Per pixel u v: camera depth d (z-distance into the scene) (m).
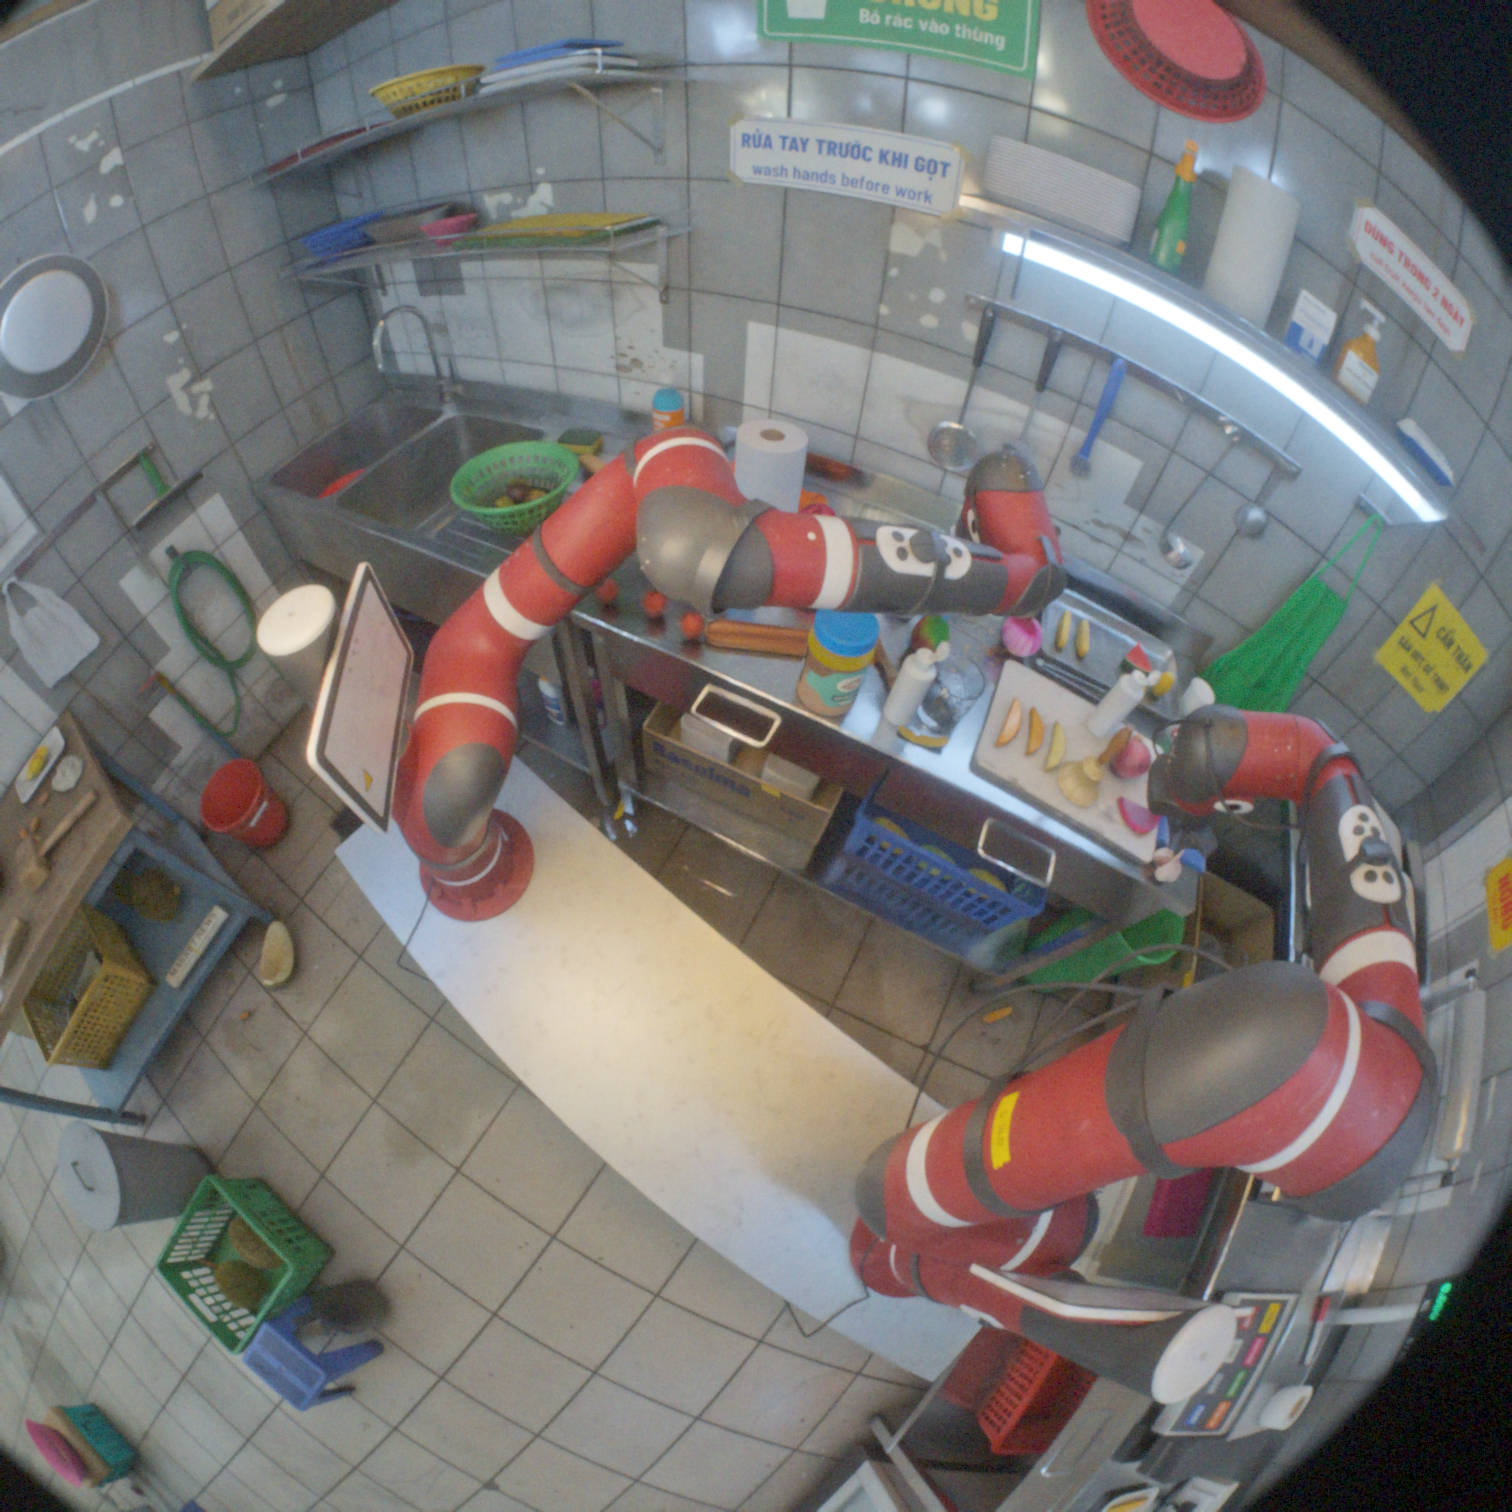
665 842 1.699
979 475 0.589
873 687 0.912
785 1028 0.814
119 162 0.487
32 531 0.849
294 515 1.384
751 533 0.471
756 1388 0.837
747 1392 0.831
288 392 1.385
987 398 0.871
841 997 1.431
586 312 1.163
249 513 1.478
